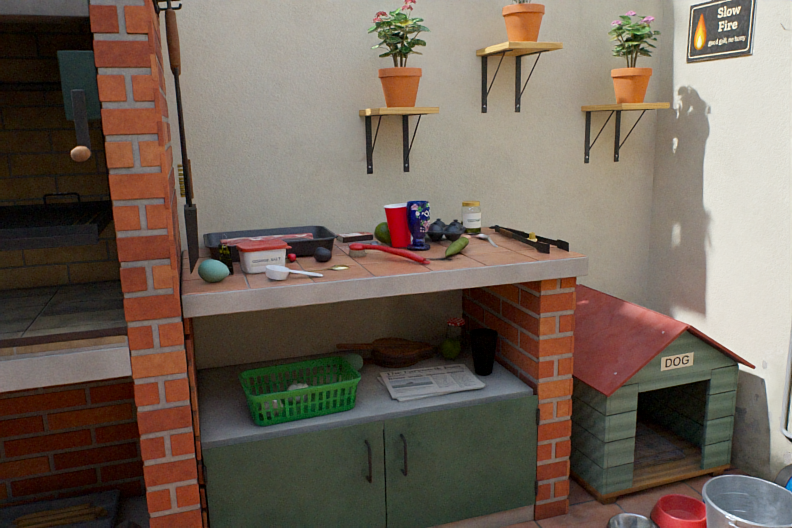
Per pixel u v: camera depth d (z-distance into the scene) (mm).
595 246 2635
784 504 1807
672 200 2559
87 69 1348
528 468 2016
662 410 2578
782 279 2108
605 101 2519
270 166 2182
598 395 2090
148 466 1547
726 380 2213
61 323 1566
